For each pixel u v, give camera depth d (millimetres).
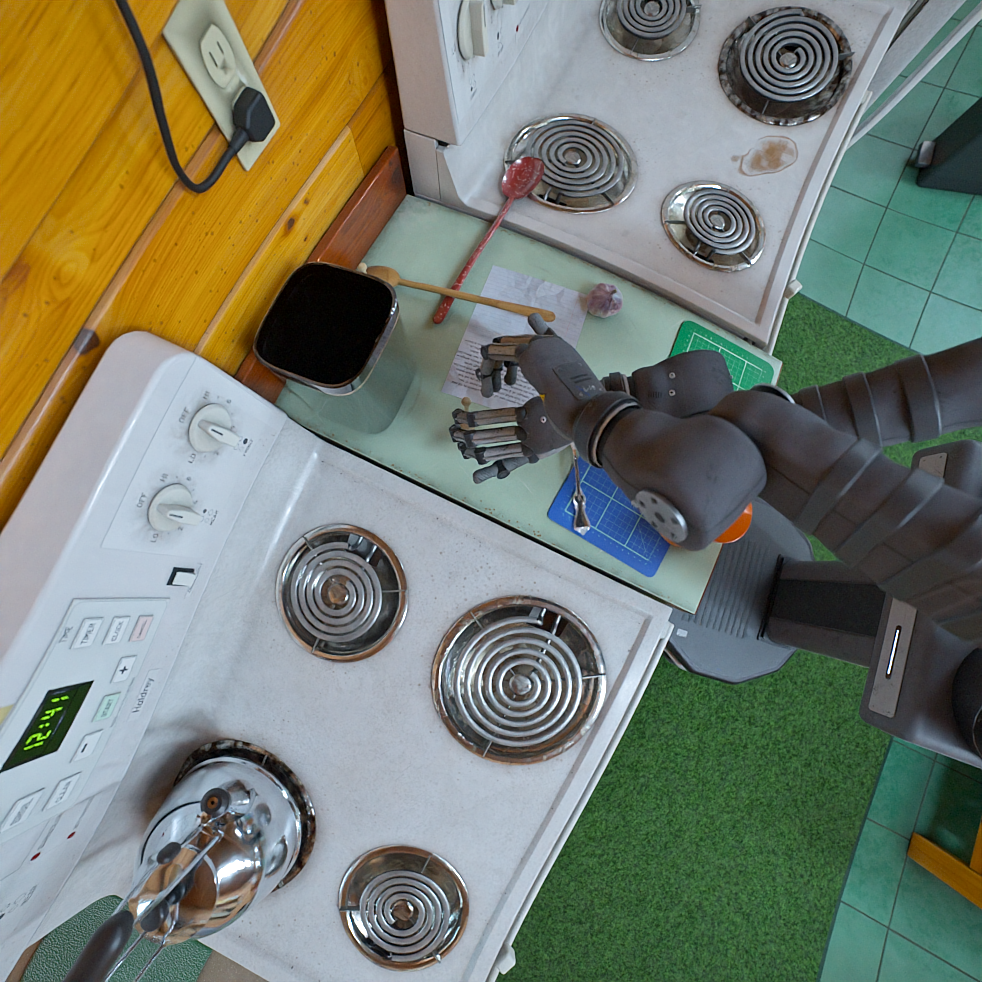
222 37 320
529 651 579
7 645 296
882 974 1351
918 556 216
